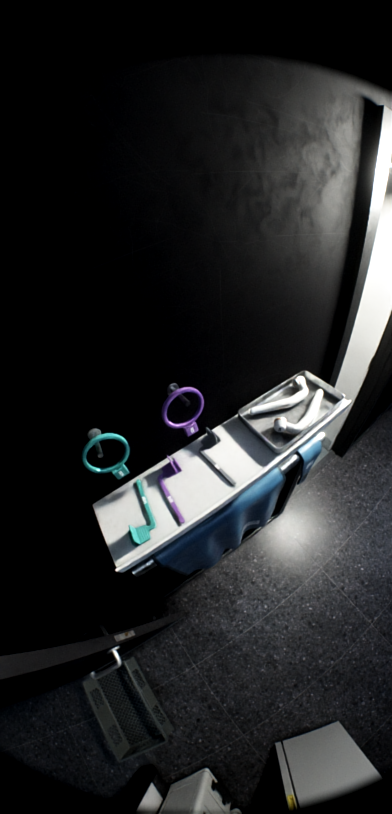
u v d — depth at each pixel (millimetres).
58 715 923
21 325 177
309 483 1961
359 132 185
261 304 342
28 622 580
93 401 284
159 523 372
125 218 169
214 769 715
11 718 845
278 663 1140
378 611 1216
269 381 498
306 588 1435
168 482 420
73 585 582
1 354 179
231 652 1229
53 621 696
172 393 330
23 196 110
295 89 122
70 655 386
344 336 550
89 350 239
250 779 651
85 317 213
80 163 115
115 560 337
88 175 125
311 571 1506
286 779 497
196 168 162
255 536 1747
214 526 591
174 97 102
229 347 366
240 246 254
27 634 647
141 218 176
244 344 381
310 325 453
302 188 229
